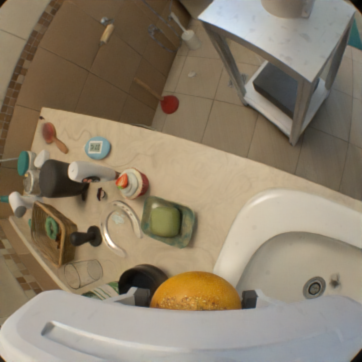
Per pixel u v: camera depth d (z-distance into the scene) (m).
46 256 0.587
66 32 0.722
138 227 0.508
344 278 0.394
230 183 0.434
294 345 0.067
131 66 1.172
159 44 1.219
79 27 0.766
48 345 0.060
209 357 0.054
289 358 0.059
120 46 1.036
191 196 0.468
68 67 0.822
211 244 0.443
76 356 0.059
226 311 0.108
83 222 0.607
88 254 0.595
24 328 0.065
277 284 0.475
